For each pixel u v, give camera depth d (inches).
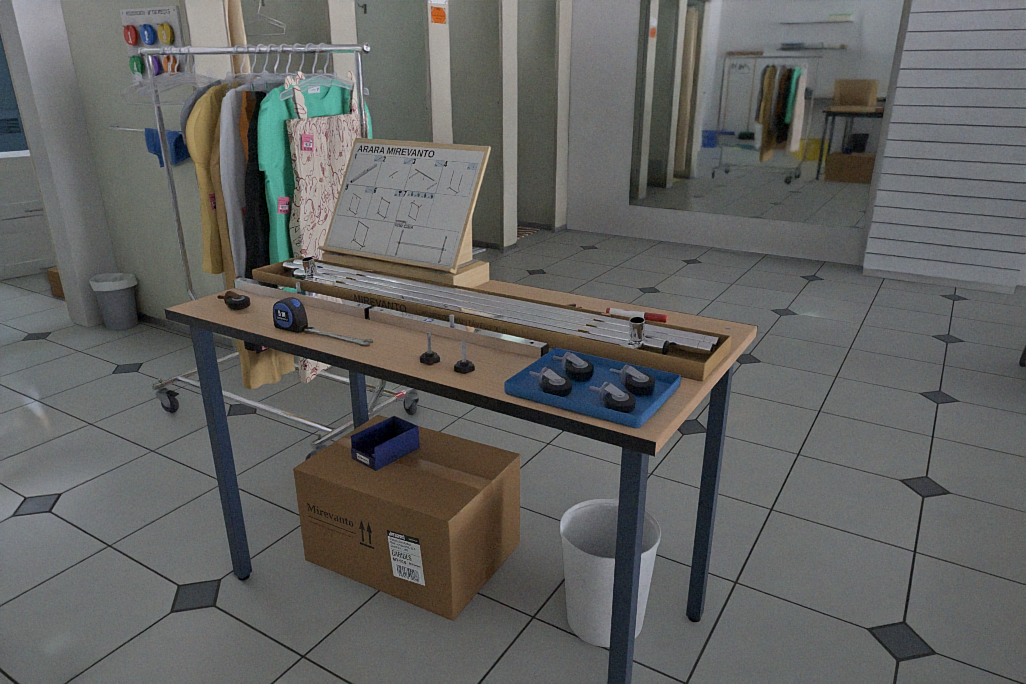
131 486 94.18
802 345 139.91
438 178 70.85
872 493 92.01
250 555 80.90
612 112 217.55
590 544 72.69
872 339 142.77
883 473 96.45
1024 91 155.20
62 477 96.28
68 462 99.91
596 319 58.37
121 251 150.59
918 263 176.39
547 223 236.80
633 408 45.17
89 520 87.21
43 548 82.21
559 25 209.59
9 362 133.43
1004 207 163.61
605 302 66.76
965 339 142.59
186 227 136.00
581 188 230.99
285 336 58.78
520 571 78.18
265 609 72.90
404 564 71.89
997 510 88.44
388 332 59.56
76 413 113.89
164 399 112.71
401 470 75.21
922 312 157.93
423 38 167.28
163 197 136.84
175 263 141.63
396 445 76.62
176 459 100.55
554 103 218.15
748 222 206.52
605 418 44.63
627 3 205.03
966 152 164.12
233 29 125.05
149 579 77.20
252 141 85.82
